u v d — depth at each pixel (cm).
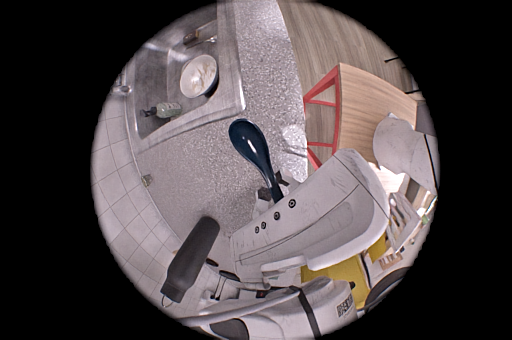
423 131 22.6
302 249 7.5
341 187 7.1
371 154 25.0
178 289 10.3
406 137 11.8
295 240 8.4
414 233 47.7
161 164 25.4
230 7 6.6
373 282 93.6
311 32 53.1
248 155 15.5
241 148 15.0
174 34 14.6
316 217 7.8
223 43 11.8
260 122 18.1
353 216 5.6
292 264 6.6
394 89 14.2
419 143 8.3
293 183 12.0
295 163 20.1
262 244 10.7
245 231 13.8
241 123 13.2
